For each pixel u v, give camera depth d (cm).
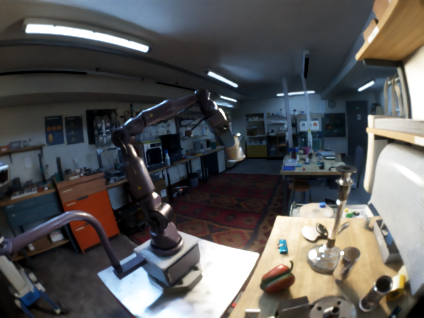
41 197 106.9
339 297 17.1
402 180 18.6
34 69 93.4
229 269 56.3
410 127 15.2
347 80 212.1
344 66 178.1
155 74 240.3
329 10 76.3
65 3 47.7
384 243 22.4
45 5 37.4
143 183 49.2
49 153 157.7
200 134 478.9
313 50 162.5
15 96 87.7
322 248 35.2
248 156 623.2
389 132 24.3
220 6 95.3
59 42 83.2
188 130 54.6
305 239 46.6
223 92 441.5
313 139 288.7
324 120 479.5
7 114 95.7
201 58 201.0
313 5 77.1
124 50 143.8
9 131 100.8
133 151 51.1
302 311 16.2
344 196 30.3
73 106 189.3
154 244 49.2
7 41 35.4
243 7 96.0
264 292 29.2
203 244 76.2
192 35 139.2
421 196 9.8
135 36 122.5
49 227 20.5
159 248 48.9
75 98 179.2
